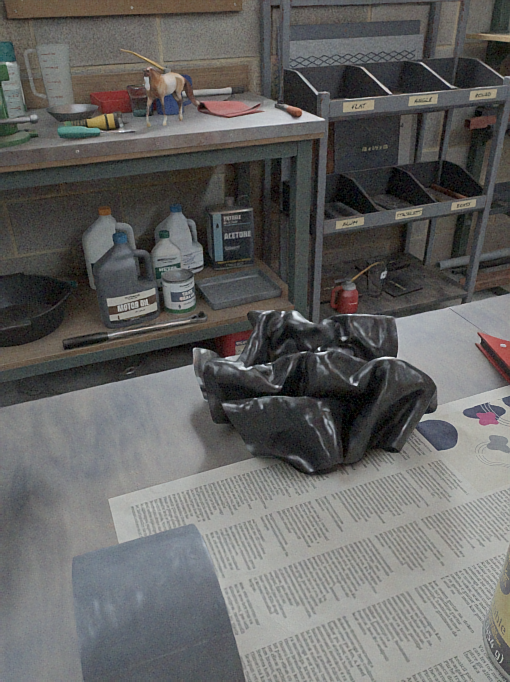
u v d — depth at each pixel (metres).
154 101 1.816
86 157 1.473
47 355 1.733
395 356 0.541
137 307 1.854
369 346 0.530
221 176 2.281
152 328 1.828
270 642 0.334
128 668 0.213
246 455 0.468
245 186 2.257
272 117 1.698
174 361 2.243
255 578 0.370
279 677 0.316
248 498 0.428
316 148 1.850
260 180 2.345
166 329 1.853
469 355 0.588
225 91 2.072
